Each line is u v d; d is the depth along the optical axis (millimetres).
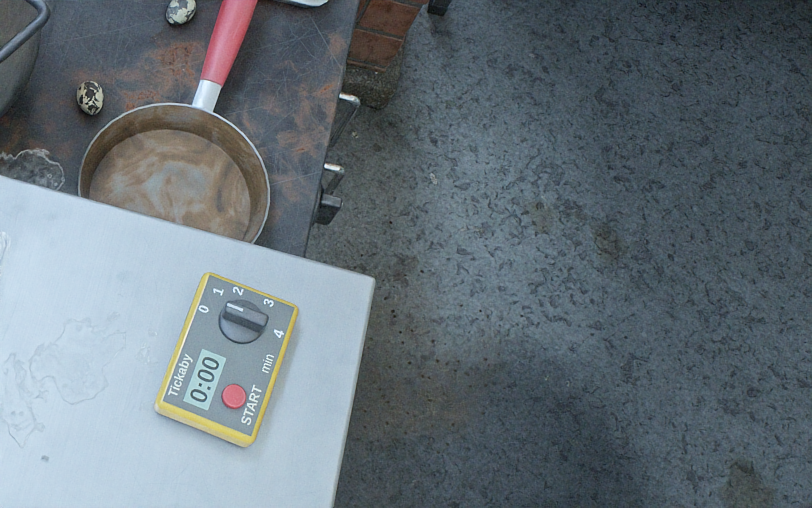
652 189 1680
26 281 688
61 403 659
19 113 982
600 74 1755
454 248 1637
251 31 1019
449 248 1637
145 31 1017
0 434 651
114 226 703
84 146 971
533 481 1509
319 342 676
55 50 1007
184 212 944
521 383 1561
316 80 1001
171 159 963
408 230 1646
